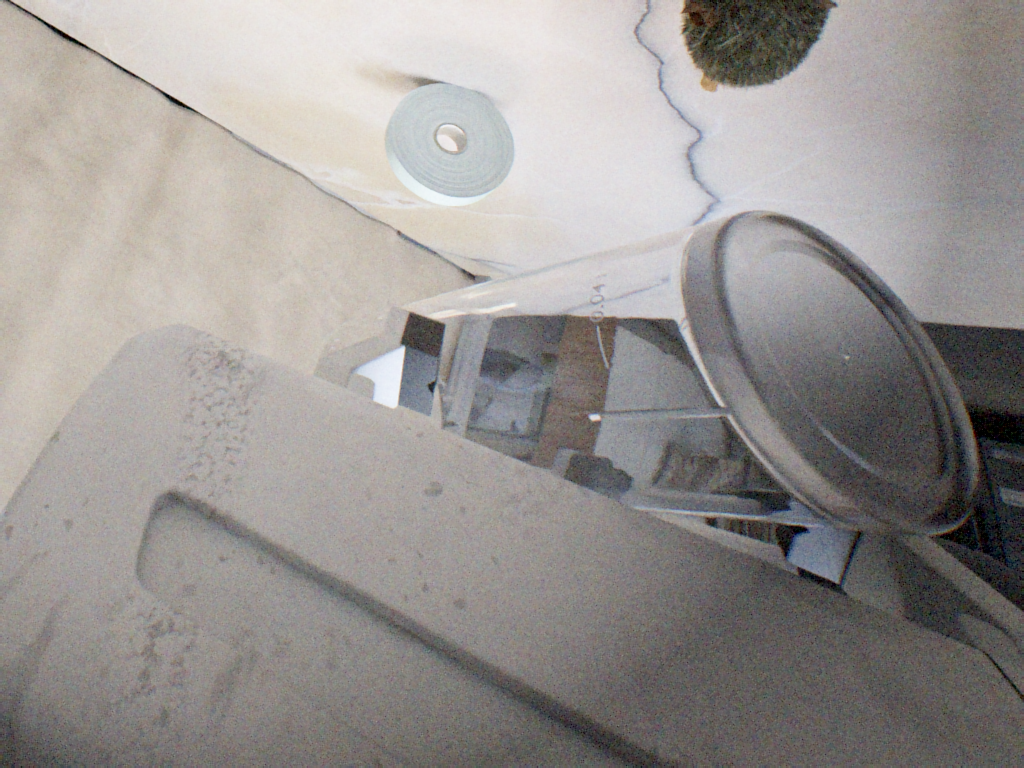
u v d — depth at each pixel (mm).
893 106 403
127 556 92
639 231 683
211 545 96
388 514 100
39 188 737
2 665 79
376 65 591
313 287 888
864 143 441
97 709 75
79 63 806
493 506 101
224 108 819
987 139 398
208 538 97
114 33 747
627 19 424
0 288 690
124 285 755
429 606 87
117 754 71
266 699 76
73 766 71
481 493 104
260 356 134
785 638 84
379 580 90
